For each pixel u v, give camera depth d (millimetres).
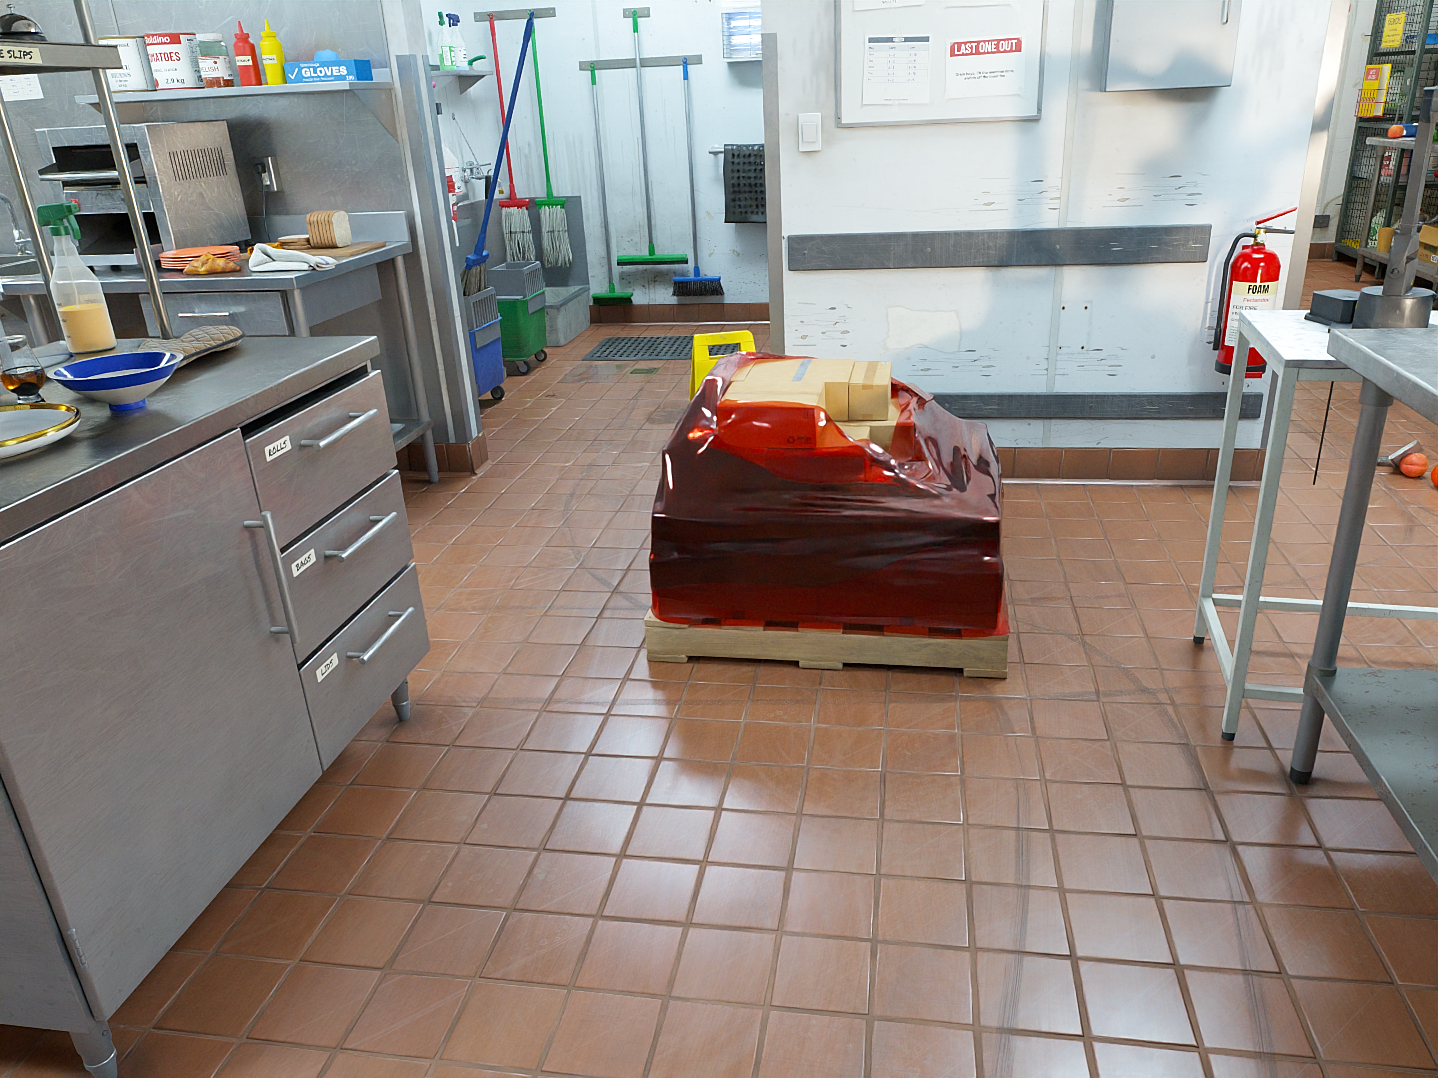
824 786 2177
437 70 5888
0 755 1302
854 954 1751
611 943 1799
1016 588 2989
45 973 1441
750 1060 1568
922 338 3644
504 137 4513
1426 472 3688
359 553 2126
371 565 2174
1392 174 6808
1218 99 3214
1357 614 2523
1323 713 2040
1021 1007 1635
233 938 1852
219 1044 1639
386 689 2249
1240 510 3445
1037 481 3762
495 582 3189
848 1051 1575
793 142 3460
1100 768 2191
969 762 2233
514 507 3778
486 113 6381
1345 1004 1612
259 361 1991
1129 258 3414
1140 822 2029
